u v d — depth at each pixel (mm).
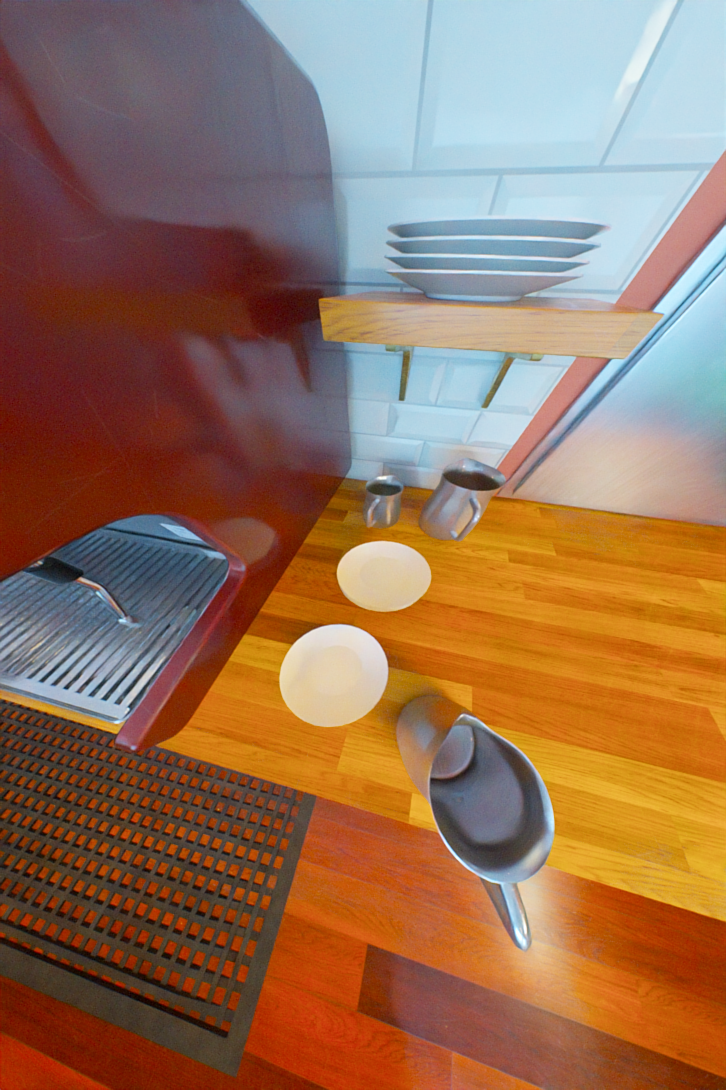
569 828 221
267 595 290
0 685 194
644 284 238
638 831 220
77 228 80
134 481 118
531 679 302
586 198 199
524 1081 504
